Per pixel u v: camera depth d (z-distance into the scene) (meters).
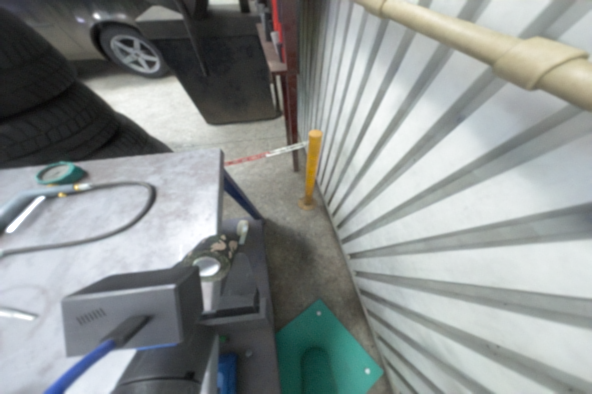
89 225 0.343
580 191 0.161
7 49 0.564
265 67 1.341
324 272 0.986
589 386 0.192
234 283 0.198
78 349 0.105
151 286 0.111
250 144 1.622
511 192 0.210
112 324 0.107
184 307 0.116
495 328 0.262
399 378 0.643
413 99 0.337
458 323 0.327
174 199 0.377
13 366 0.228
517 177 0.202
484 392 0.320
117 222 0.346
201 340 0.145
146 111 1.952
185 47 1.152
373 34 0.386
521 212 0.205
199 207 0.365
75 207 0.367
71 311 0.105
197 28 1.064
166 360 0.125
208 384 0.219
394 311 0.569
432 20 0.212
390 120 0.393
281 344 0.800
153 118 1.872
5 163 0.665
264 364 0.665
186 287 0.121
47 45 0.685
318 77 0.812
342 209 0.880
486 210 0.241
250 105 1.627
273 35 0.703
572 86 0.125
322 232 1.123
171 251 0.313
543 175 0.181
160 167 0.432
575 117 0.165
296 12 0.525
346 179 0.737
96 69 2.622
